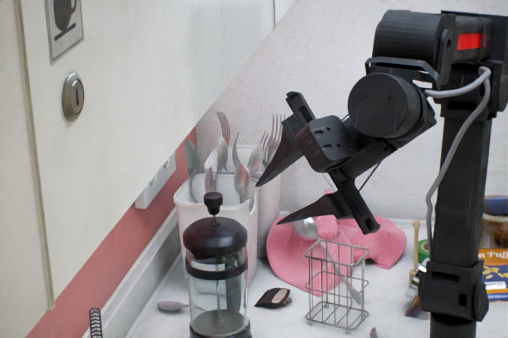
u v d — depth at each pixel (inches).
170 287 67.93
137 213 65.52
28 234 19.76
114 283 62.30
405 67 45.29
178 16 27.72
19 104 19.10
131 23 24.40
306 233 67.98
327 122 43.76
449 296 55.40
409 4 69.99
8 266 19.02
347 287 61.15
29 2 19.23
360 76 72.49
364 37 71.45
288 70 73.45
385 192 75.13
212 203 56.76
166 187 70.75
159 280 68.02
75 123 21.61
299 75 73.40
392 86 42.37
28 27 19.26
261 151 67.26
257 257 71.10
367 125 42.79
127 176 24.72
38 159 20.00
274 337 62.16
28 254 19.80
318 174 75.74
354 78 72.63
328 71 72.85
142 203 64.77
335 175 45.68
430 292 55.81
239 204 64.21
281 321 63.76
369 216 46.08
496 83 52.88
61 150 21.01
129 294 62.72
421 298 56.13
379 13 70.65
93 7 22.16
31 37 19.40
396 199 75.14
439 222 55.29
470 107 54.07
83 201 22.25
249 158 72.93
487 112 53.71
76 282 56.75
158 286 67.84
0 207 18.60
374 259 69.73
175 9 27.44
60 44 20.64
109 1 23.00
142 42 25.19
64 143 21.13
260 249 70.83
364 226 46.19
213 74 31.21
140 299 64.66
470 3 69.10
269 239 69.97
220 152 67.30
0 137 18.45
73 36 21.22
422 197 74.66
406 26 44.55
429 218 55.80
